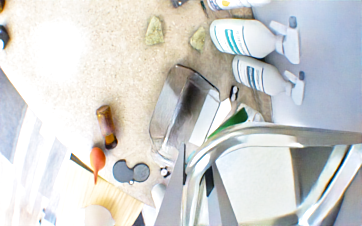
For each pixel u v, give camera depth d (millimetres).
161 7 303
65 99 236
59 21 176
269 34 246
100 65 269
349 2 94
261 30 253
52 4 150
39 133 714
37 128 693
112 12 246
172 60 365
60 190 941
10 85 422
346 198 225
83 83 256
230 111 549
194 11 350
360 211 116
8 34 89
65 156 932
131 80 323
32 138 666
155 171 443
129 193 413
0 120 377
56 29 177
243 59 436
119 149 355
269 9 294
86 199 396
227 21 329
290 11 240
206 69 430
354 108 177
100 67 271
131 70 316
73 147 274
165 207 68
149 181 442
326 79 241
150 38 298
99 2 220
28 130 626
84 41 230
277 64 401
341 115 232
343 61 167
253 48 289
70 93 241
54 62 196
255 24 259
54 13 161
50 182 852
